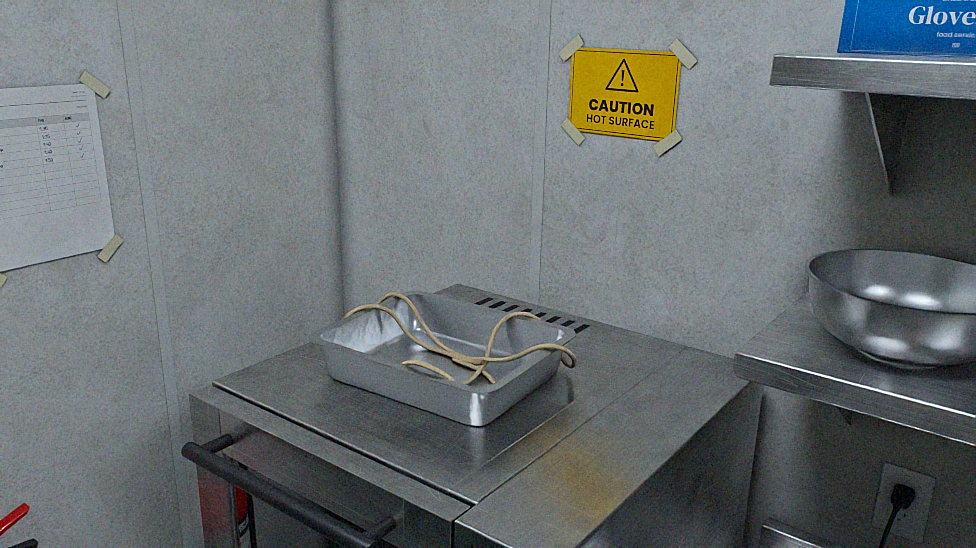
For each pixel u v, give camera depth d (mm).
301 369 1227
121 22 1368
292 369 1226
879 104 964
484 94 1528
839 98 1156
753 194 1263
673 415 1109
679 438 1051
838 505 1305
